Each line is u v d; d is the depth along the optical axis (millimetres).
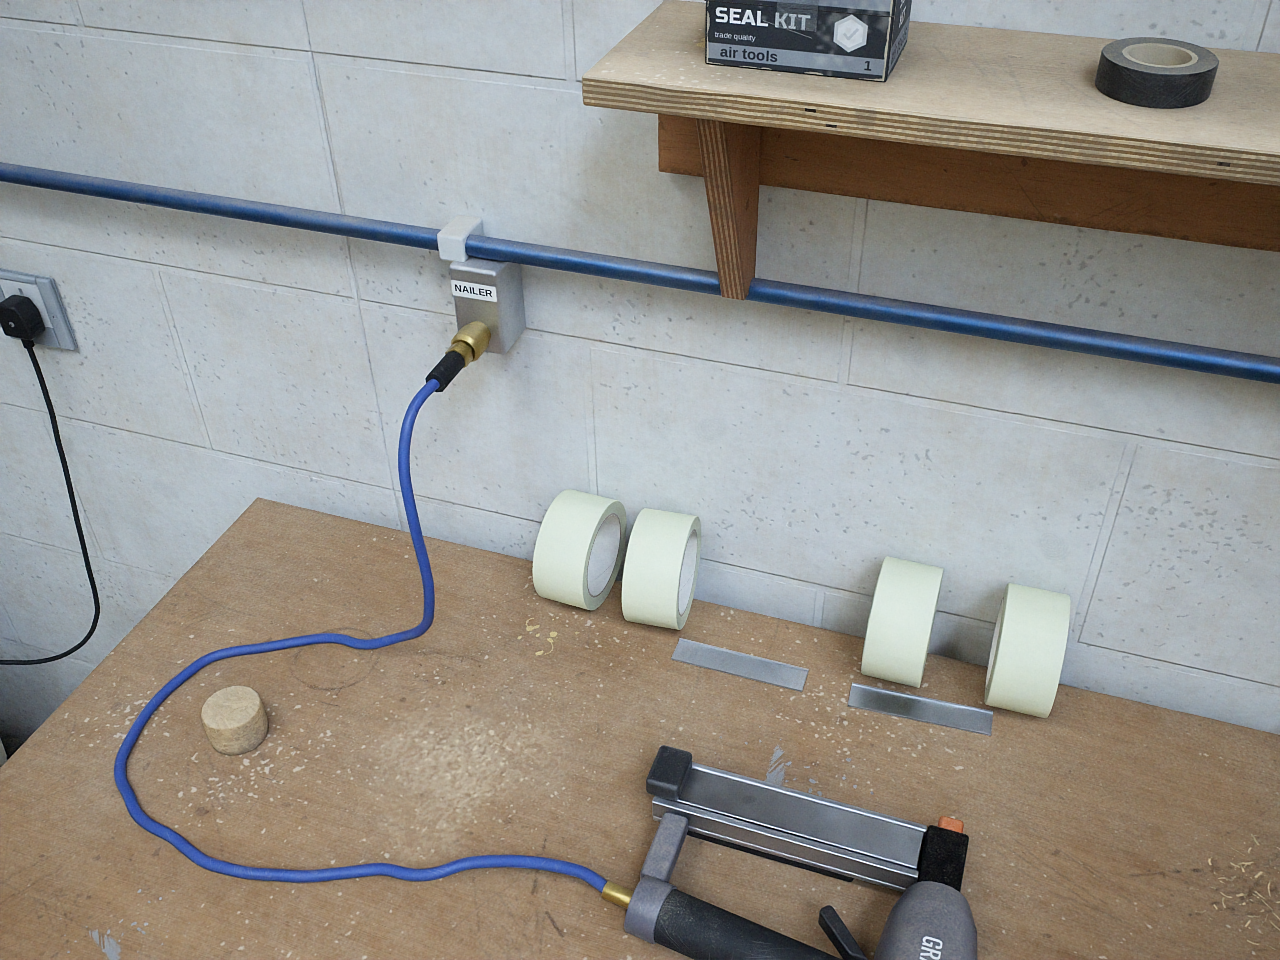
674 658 1065
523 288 1017
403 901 882
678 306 975
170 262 1141
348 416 1185
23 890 895
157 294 1173
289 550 1192
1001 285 869
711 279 907
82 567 1517
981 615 1062
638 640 1086
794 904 874
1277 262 793
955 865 846
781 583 1121
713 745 990
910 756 978
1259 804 935
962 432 955
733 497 1077
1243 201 758
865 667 1004
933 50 732
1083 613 1022
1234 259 801
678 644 1078
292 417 1213
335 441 1213
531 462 1137
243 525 1224
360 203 1022
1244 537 925
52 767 985
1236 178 618
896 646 979
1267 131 626
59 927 870
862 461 1005
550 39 873
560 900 880
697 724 1008
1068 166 782
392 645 1087
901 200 835
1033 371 901
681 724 1009
